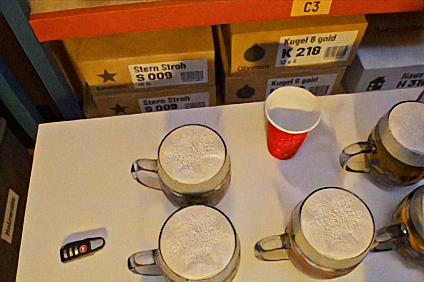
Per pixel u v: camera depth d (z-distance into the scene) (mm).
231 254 410
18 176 771
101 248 528
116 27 644
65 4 629
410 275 504
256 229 547
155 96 881
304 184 582
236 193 578
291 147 558
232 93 908
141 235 548
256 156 610
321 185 580
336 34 774
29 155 832
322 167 596
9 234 709
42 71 714
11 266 703
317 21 760
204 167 464
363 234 414
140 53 782
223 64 879
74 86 1426
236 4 626
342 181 582
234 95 915
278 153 585
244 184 585
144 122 651
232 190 580
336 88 928
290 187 580
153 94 874
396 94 667
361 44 901
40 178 601
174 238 418
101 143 632
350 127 633
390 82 911
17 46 1222
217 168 465
